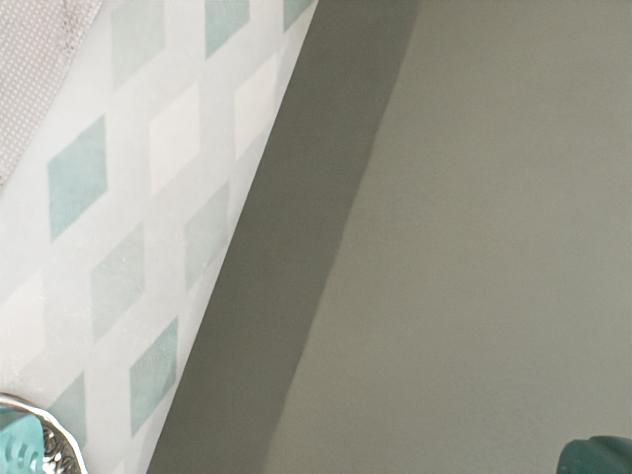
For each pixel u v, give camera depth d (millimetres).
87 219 201
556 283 289
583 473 90
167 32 212
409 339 332
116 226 207
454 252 332
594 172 295
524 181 318
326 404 355
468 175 343
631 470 81
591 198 292
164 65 212
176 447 428
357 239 381
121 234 208
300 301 396
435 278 334
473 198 335
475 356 304
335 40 463
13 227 188
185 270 223
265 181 462
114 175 205
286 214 434
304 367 375
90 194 201
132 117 207
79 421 205
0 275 187
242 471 380
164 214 217
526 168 320
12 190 187
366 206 386
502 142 335
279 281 415
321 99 451
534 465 269
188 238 223
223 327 438
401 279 349
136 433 218
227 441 397
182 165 219
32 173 190
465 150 350
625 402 254
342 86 440
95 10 192
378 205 379
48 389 198
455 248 332
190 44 217
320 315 381
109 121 203
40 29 185
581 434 260
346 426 340
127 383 214
